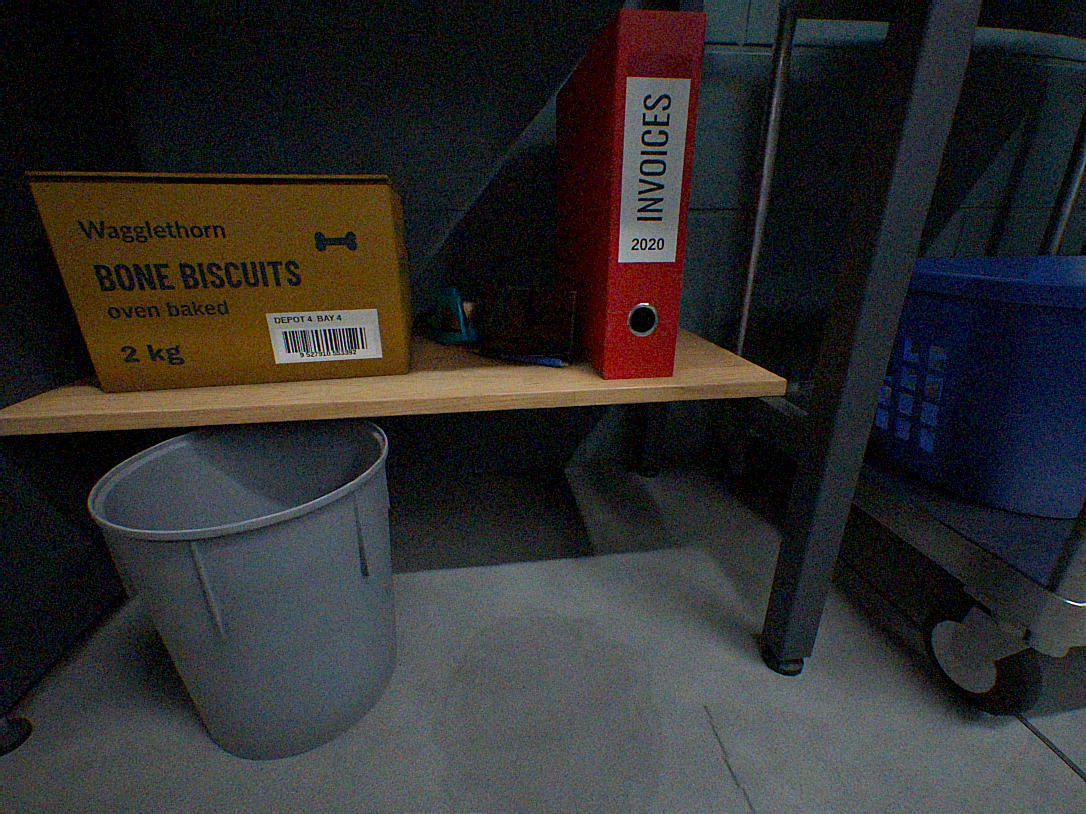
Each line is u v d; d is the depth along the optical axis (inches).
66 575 20.02
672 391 19.70
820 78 29.49
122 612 23.31
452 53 26.72
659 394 19.68
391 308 20.20
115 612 23.32
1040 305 16.43
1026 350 17.20
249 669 14.89
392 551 27.57
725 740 17.26
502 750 17.01
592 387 19.42
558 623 22.48
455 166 28.73
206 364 19.57
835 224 32.82
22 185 19.01
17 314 18.52
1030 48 30.38
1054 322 16.32
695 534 28.84
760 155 27.67
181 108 26.09
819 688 19.16
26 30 19.32
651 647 21.13
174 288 18.39
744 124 29.88
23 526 18.29
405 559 26.90
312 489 21.31
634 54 16.23
